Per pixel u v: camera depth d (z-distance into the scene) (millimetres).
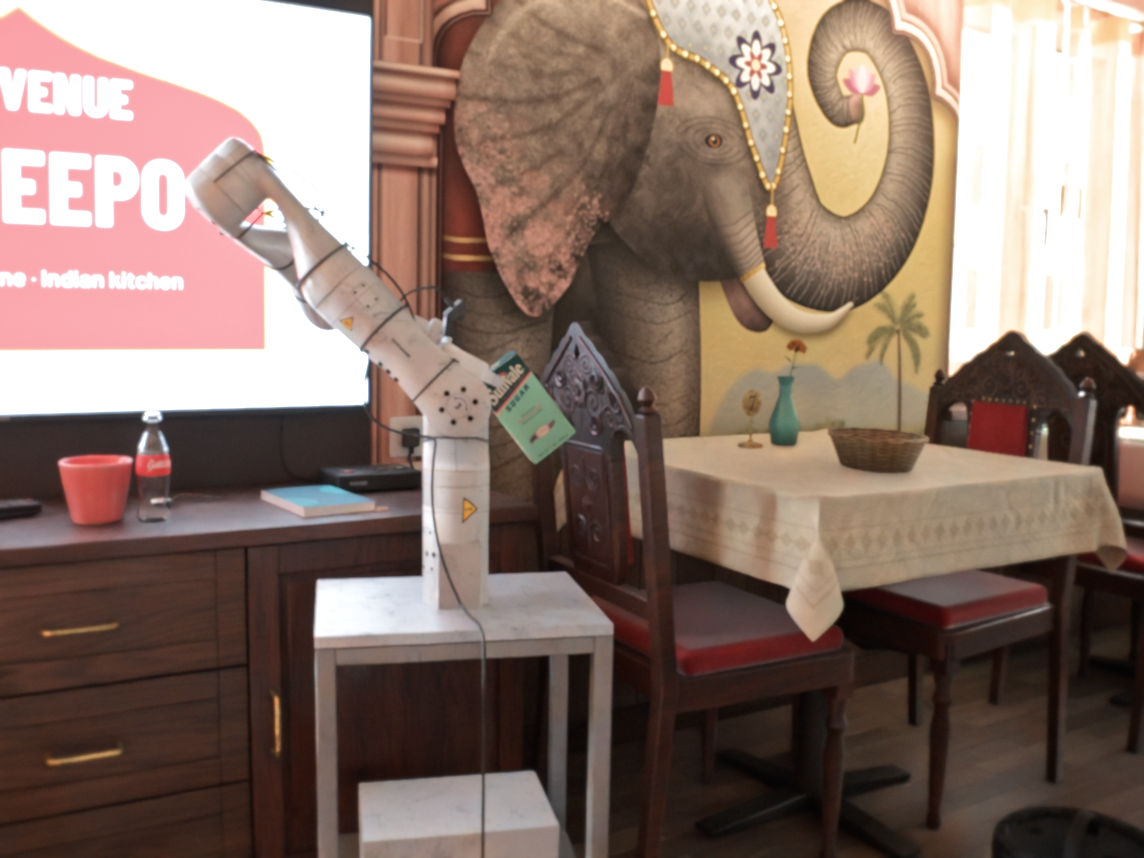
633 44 2424
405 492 2007
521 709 1944
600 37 2378
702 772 2363
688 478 1967
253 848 1715
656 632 1758
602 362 1803
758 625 1978
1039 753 2548
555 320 2387
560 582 1637
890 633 2209
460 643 1380
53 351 1809
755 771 2378
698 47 2518
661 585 1747
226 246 1944
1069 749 2572
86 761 1565
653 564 1739
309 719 1737
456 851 1460
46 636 1483
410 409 2228
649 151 2474
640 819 1805
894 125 2876
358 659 1351
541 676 2142
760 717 2774
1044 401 2390
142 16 1829
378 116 2131
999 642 2198
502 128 2275
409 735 1833
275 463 2091
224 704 1660
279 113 1970
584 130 2379
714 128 2564
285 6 1956
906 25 2867
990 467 2135
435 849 1453
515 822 1495
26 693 1520
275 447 2088
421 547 1811
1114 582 2643
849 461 2071
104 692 1564
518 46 2276
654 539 1732
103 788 1575
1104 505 2051
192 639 1631
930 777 2149
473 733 1898
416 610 1465
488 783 1620
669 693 1776
